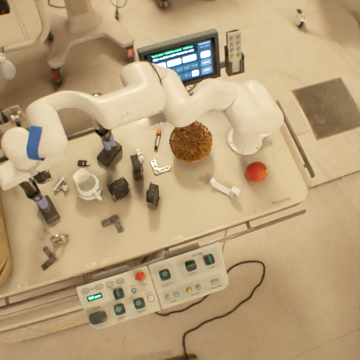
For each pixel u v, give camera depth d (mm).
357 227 2250
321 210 2294
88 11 2509
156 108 1038
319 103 2559
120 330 2074
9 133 947
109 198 1491
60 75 2604
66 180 1522
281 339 2036
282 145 1556
